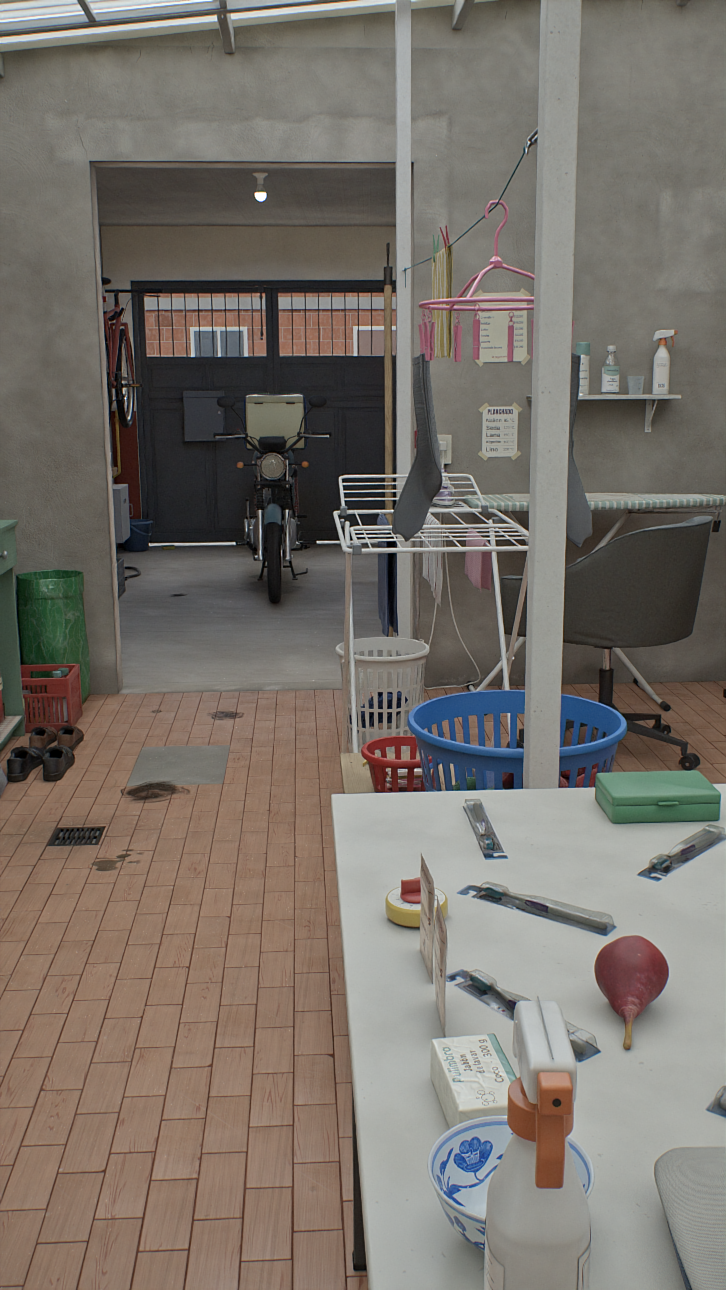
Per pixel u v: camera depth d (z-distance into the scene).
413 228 4.867
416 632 4.545
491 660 5.272
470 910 1.344
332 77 4.714
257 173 6.799
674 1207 0.810
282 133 4.747
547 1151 0.583
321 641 6.216
